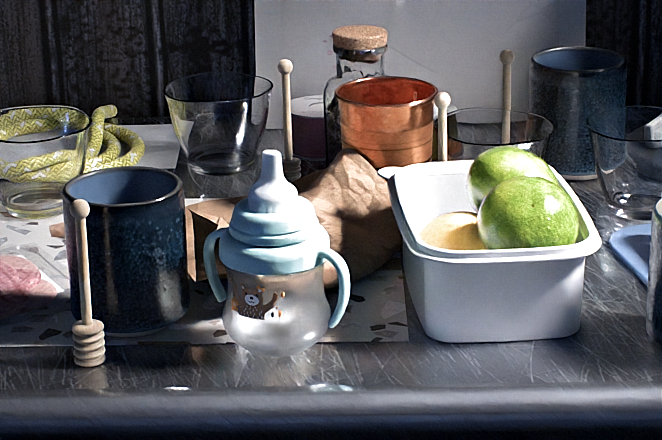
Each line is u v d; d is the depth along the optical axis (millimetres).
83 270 1021
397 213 1109
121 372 1031
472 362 1035
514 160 1102
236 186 1354
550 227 1041
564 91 1317
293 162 1329
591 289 1140
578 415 994
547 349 1051
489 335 1059
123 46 1544
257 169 1394
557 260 1041
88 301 1029
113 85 1558
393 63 1484
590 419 994
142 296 1055
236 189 1347
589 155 1333
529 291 1048
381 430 996
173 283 1068
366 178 1227
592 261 1188
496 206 1051
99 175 1096
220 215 1270
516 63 1483
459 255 1029
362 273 1142
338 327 1085
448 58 1483
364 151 1237
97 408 999
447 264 1039
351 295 1135
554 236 1042
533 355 1043
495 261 1026
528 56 1482
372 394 1001
